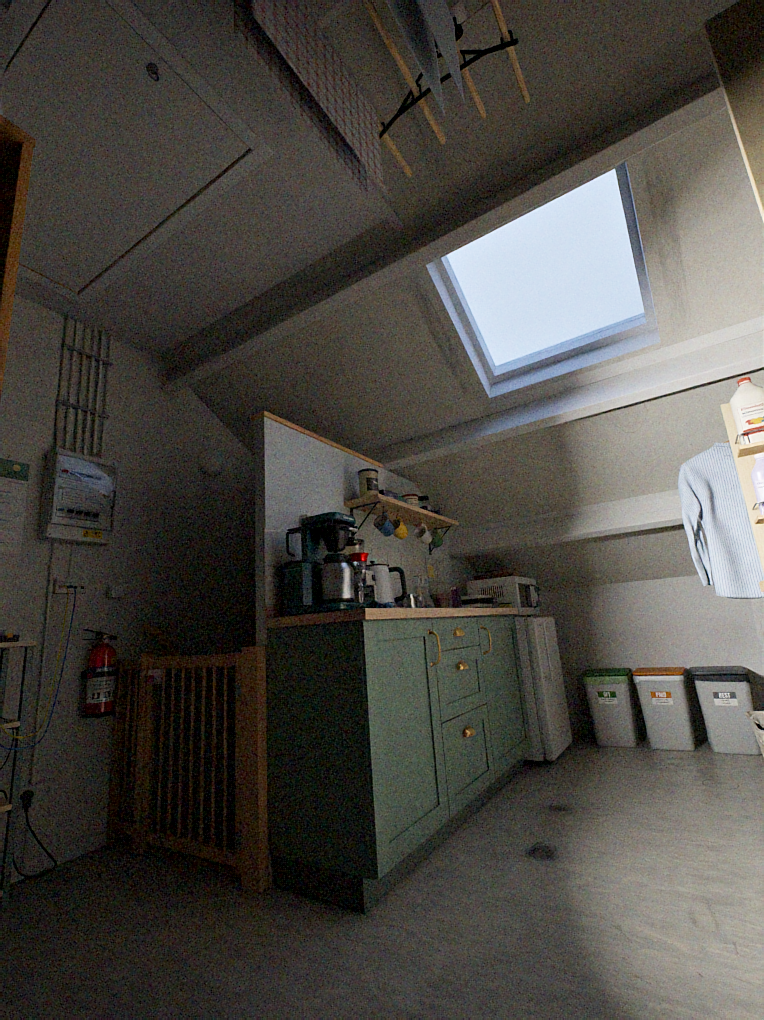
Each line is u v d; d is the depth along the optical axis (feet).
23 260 6.627
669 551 10.133
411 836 5.256
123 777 6.953
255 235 6.498
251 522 10.346
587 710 11.233
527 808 7.052
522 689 9.155
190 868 5.945
